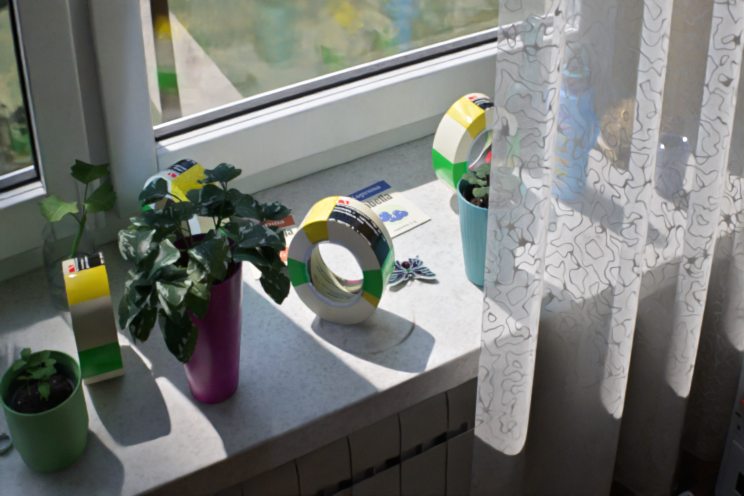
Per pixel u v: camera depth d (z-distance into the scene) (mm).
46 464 1014
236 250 1018
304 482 1321
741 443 1332
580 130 1349
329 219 1143
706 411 1479
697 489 1433
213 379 1081
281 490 1305
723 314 1390
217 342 1053
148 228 1073
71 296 1059
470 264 1249
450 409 1408
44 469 1019
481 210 1191
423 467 1431
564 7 919
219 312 1033
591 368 1547
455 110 1357
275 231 1041
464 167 1356
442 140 1357
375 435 1356
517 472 1187
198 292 962
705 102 1164
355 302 1183
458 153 1339
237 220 1119
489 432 1475
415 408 1380
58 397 1020
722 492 1390
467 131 1333
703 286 1190
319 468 1324
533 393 1525
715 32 1041
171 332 979
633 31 1620
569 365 1507
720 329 1405
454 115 1354
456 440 1443
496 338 1087
